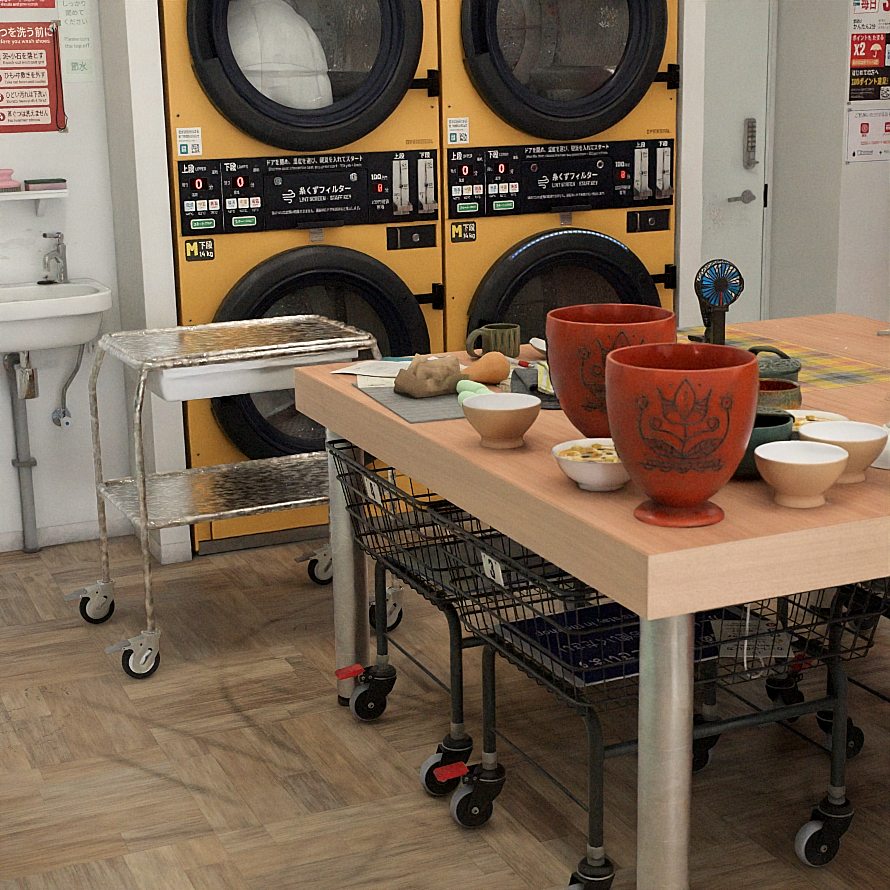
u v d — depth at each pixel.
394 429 2.972
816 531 2.257
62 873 2.891
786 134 5.934
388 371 3.395
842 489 2.446
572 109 4.838
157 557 4.687
